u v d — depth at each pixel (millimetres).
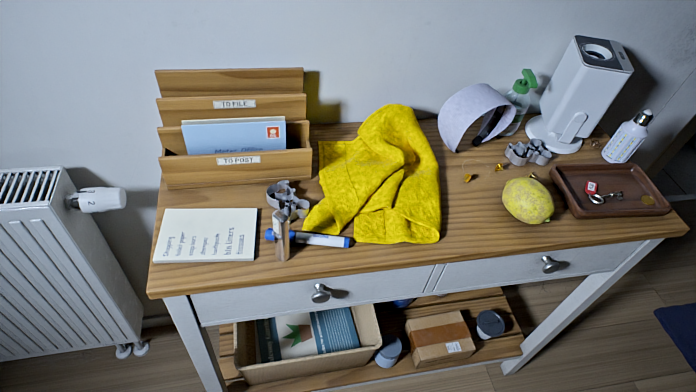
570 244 764
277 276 658
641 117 839
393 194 741
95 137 832
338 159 833
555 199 826
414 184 772
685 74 1016
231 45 744
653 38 915
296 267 671
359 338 1271
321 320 1285
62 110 777
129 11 671
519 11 803
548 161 897
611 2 828
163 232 678
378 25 768
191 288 635
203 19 702
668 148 1596
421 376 1391
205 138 700
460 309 1374
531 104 992
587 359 1487
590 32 871
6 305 963
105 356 1338
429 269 769
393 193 742
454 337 1235
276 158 738
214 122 694
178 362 1346
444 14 778
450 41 822
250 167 742
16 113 765
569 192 808
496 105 782
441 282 818
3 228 789
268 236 687
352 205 732
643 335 1570
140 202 987
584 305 1052
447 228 752
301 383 1178
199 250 663
